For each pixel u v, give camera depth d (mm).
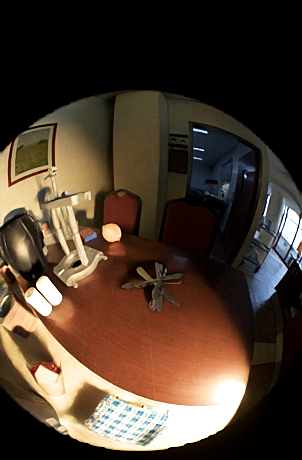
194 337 206
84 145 599
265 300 931
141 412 80
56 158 471
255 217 819
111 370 159
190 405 84
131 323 239
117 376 151
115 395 116
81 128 359
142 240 494
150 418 66
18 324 141
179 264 382
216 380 116
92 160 841
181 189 1187
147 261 391
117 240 495
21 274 249
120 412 78
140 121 409
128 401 106
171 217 667
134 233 859
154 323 239
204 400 84
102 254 388
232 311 239
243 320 210
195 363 161
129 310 263
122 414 75
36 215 641
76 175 804
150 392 125
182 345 197
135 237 514
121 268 366
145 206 1224
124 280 330
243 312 228
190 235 664
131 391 127
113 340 208
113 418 64
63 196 172
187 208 592
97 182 1116
